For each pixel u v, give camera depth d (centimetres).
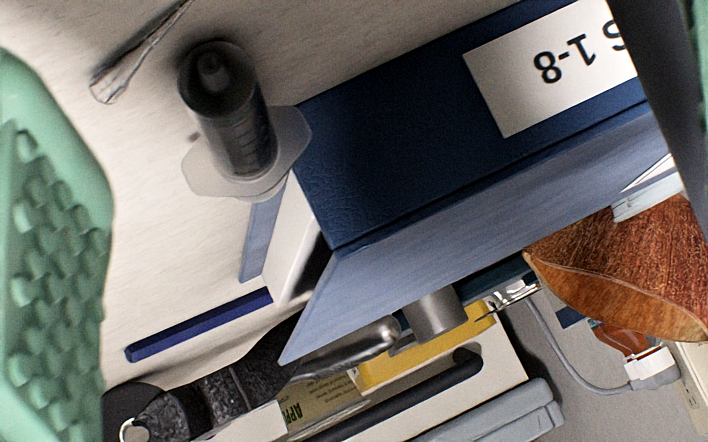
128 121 35.5
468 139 42.1
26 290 16.3
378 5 36.2
